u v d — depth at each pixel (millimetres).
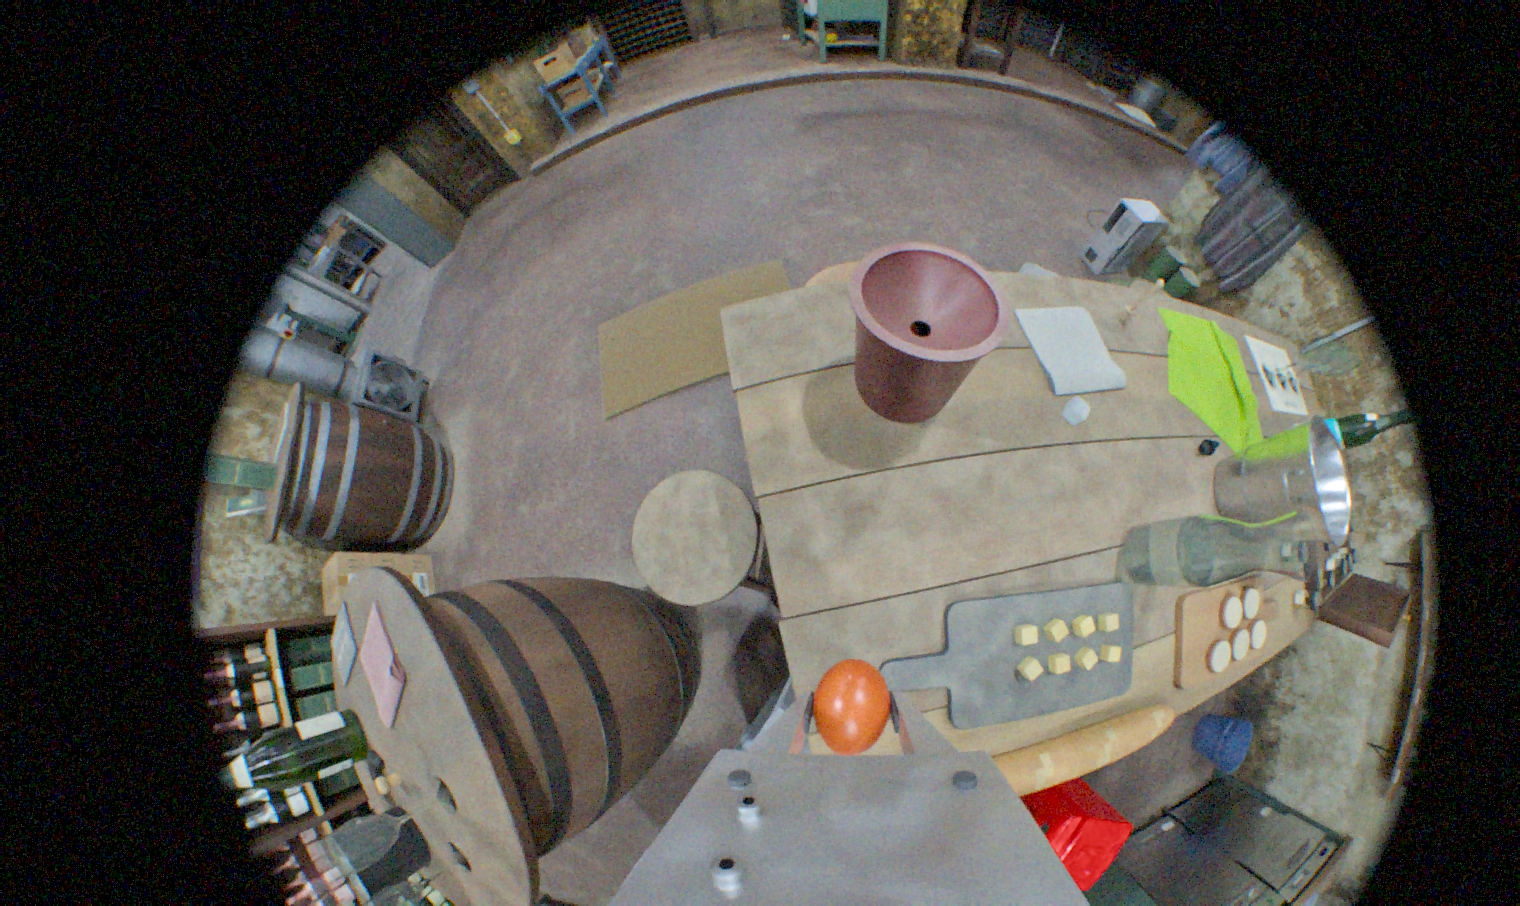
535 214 1162
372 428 724
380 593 300
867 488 409
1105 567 395
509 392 1216
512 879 308
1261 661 376
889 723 421
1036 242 1041
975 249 1068
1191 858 756
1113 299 366
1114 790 1150
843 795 71
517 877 307
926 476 404
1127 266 963
